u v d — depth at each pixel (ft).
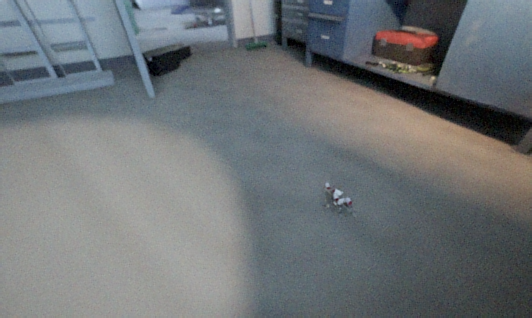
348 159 3.855
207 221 0.408
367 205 3.078
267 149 4.145
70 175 0.517
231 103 5.704
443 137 4.284
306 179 3.509
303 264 2.474
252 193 3.315
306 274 2.389
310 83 6.612
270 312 2.125
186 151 0.576
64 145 0.614
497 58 3.644
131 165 0.538
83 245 0.377
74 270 0.345
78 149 0.597
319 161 3.837
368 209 3.025
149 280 0.330
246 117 5.110
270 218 2.963
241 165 3.815
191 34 13.211
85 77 7.080
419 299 2.170
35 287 0.328
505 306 2.114
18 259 0.362
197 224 0.403
